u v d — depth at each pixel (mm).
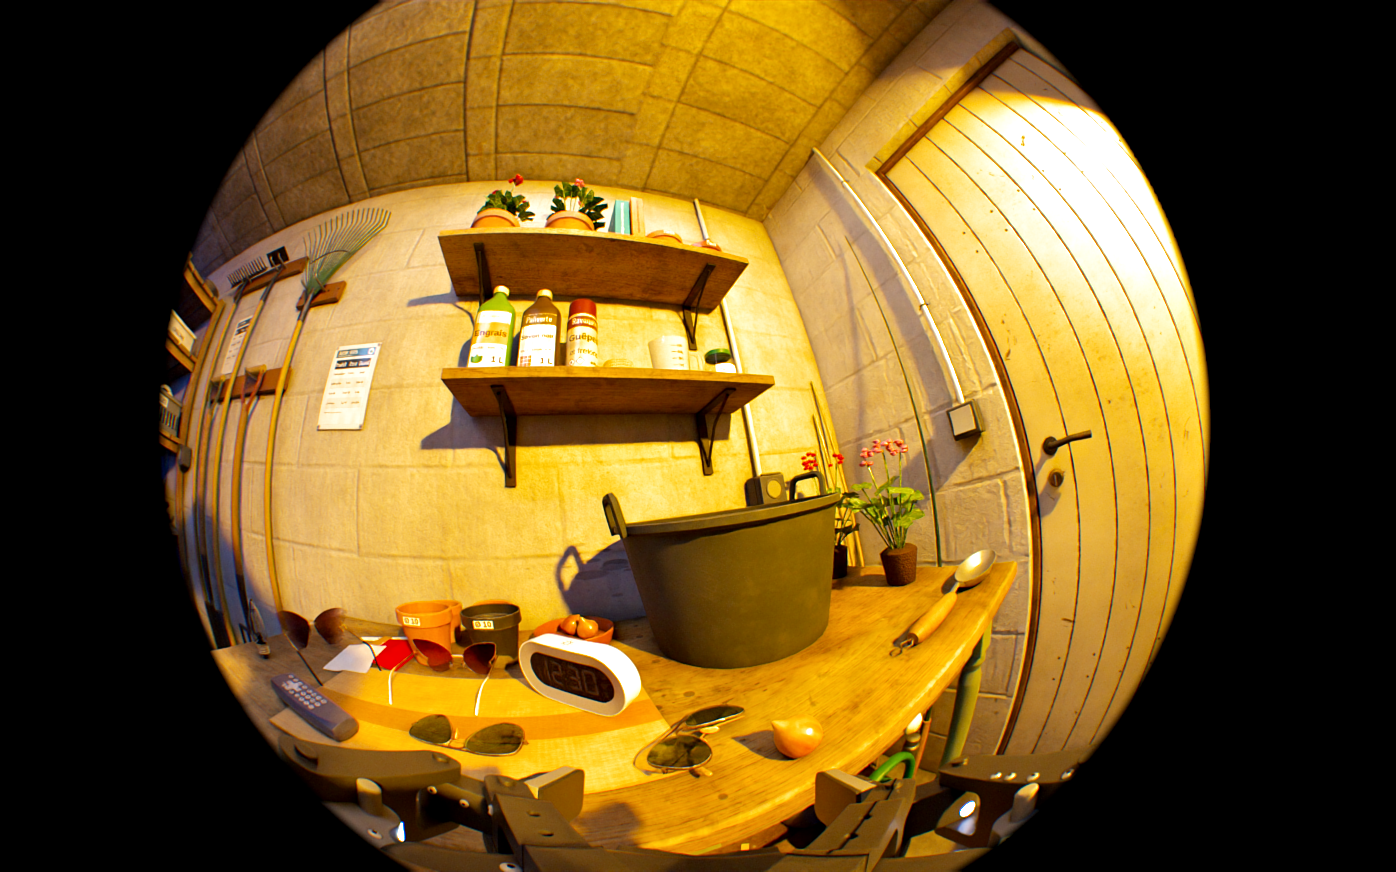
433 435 554
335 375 461
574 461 658
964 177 440
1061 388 342
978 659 281
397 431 519
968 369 534
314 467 391
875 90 501
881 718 155
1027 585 343
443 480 537
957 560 539
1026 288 389
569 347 581
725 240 1094
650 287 795
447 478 542
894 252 663
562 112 627
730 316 959
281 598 223
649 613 414
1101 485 231
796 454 886
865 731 147
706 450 772
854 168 724
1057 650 218
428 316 611
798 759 139
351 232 538
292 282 401
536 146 729
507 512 573
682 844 68
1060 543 316
